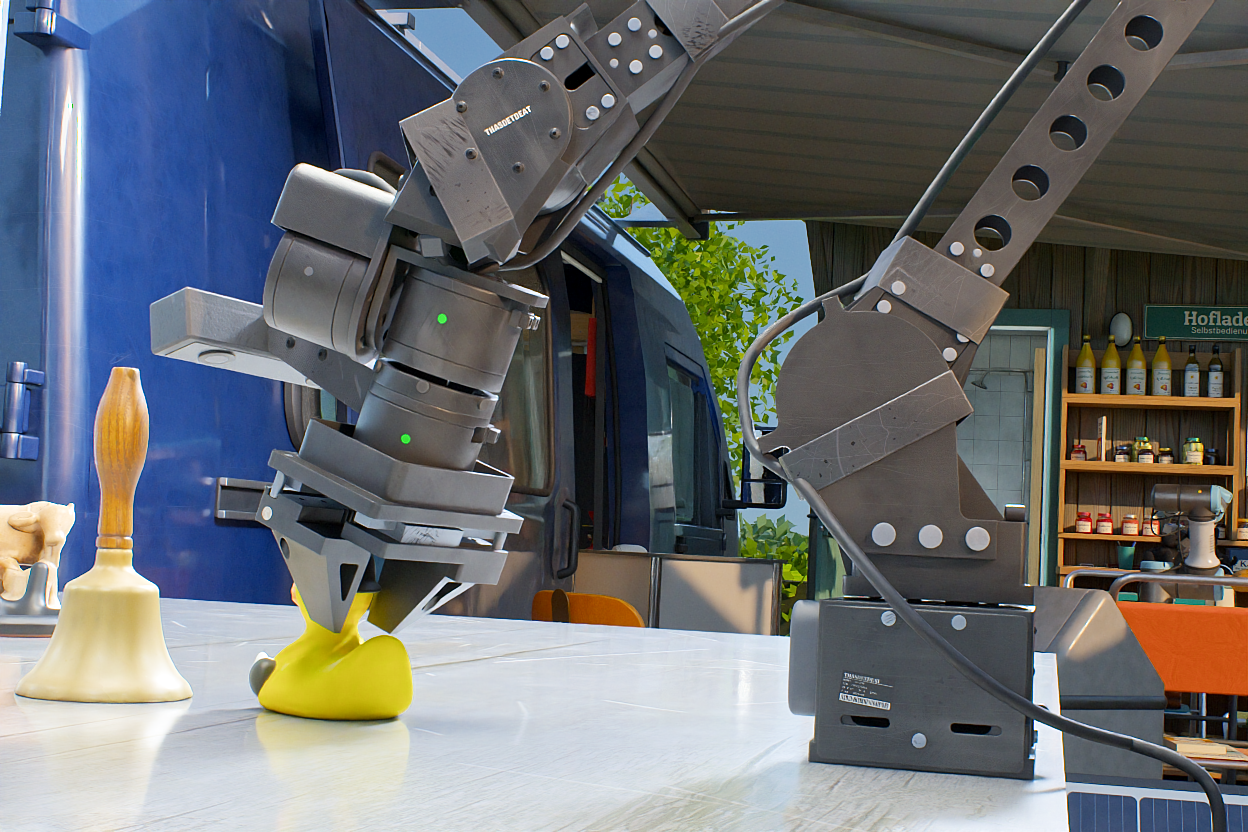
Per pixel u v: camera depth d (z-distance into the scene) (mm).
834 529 682
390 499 730
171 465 2345
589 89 743
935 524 699
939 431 702
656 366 5754
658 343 5870
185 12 2508
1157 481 7734
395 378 751
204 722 727
